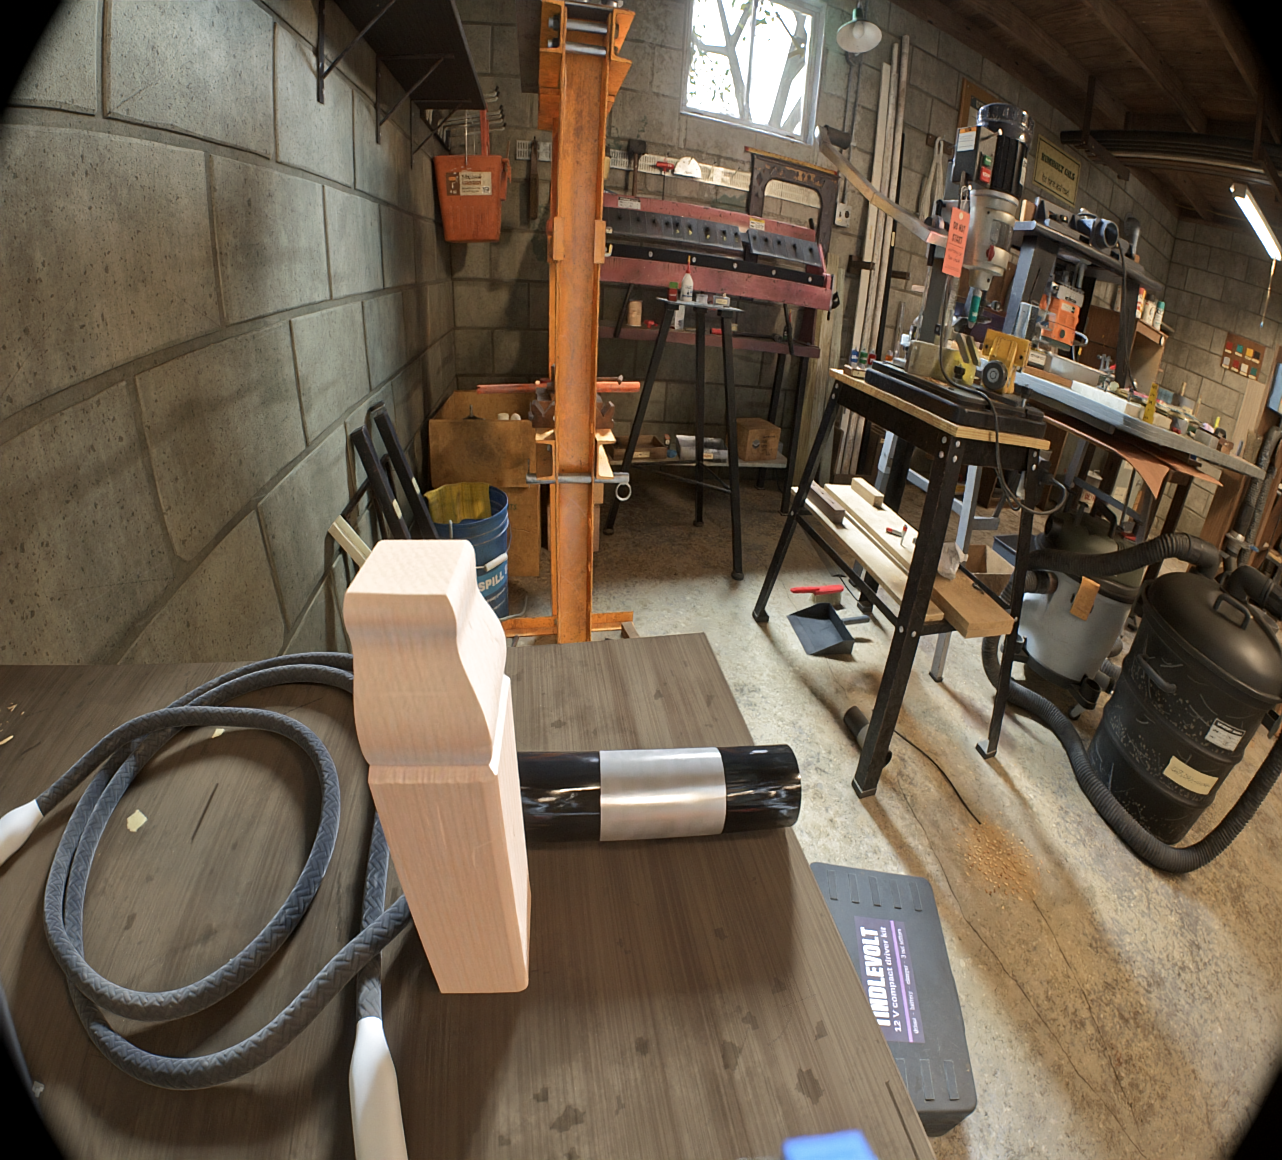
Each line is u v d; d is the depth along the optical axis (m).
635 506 2.598
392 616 0.085
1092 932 0.881
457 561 0.097
